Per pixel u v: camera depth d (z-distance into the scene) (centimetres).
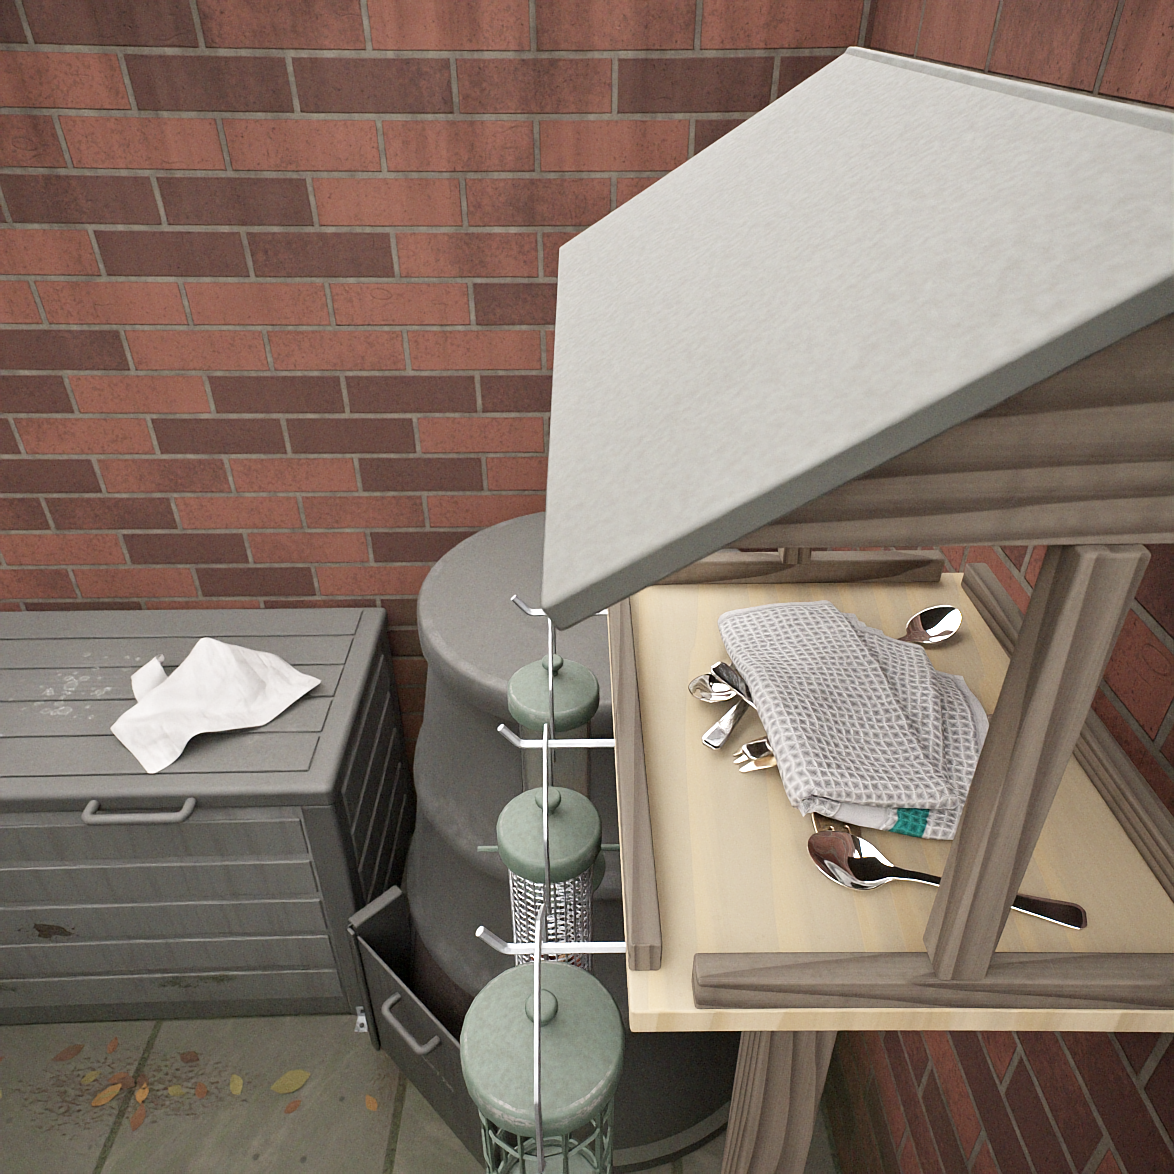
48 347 148.1
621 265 49.8
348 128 131.1
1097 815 52.9
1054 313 22.6
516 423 156.2
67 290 143.2
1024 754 33.9
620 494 28.8
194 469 160.2
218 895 149.3
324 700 150.0
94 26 124.4
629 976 44.3
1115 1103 71.1
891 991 42.1
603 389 36.9
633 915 44.5
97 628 167.3
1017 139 31.9
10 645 163.1
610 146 132.7
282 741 141.9
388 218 137.7
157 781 135.7
